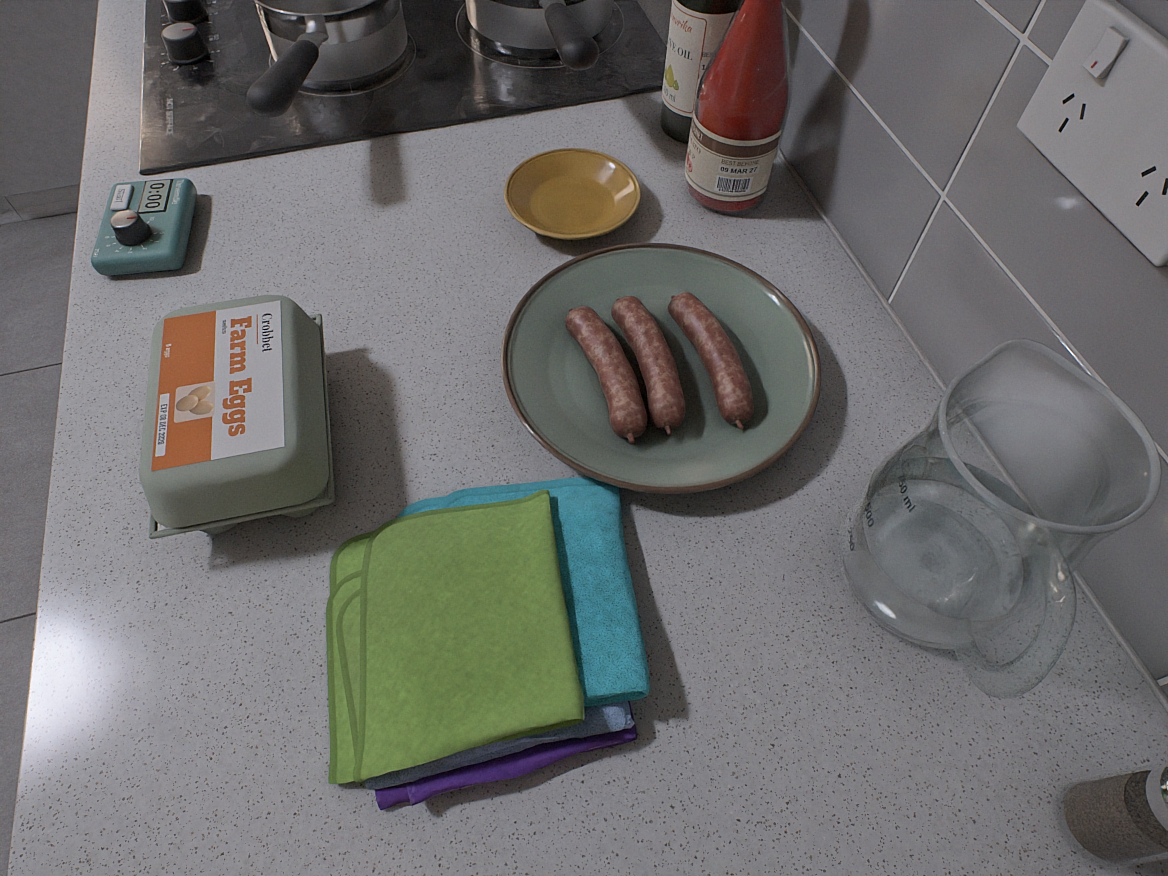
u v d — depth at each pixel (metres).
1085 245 0.403
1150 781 0.334
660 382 0.503
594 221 0.627
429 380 0.542
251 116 0.703
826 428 0.523
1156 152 0.346
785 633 0.442
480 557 0.439
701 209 0.647
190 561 0.462
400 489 0.492
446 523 0.461
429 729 0.384
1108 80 0.360
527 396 0.511
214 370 0.455
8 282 1.797
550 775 0.398
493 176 0.668
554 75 0.747
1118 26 0.349
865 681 0.427
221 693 0.419
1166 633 0.412
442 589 0.427
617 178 0.644
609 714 0.398
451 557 0.439
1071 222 0.408
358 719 0.403
